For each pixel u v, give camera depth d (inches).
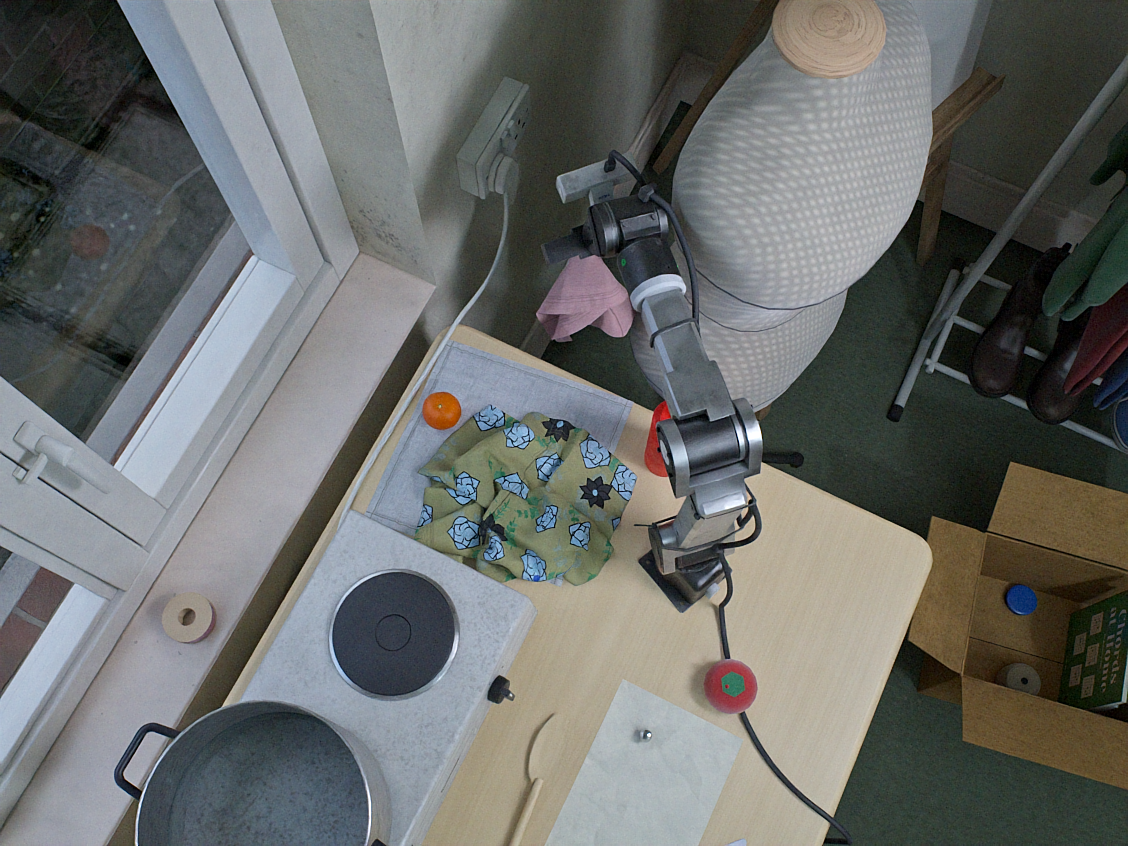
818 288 50.17
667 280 45.93
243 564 61.62
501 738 56.86
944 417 100.21
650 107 102.64
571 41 71.23
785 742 56.83
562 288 59.87
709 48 103.39
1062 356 92.89
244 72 49.15
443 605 55.71
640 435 62.18
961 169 101.16
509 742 56.79
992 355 93.88
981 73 80.85
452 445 61.66
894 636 58.59
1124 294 77.76
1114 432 92.69
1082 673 88.53
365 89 50.43
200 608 59.95
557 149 79.28
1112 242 65.83
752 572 59.68
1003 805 89.46
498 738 56.86
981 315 103.49
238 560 61.70
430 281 67.16
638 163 104.95
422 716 54.33
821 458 98.92
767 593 59.31
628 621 58.81
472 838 55.30
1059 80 87.67
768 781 56.21
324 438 64.02
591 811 55.71
